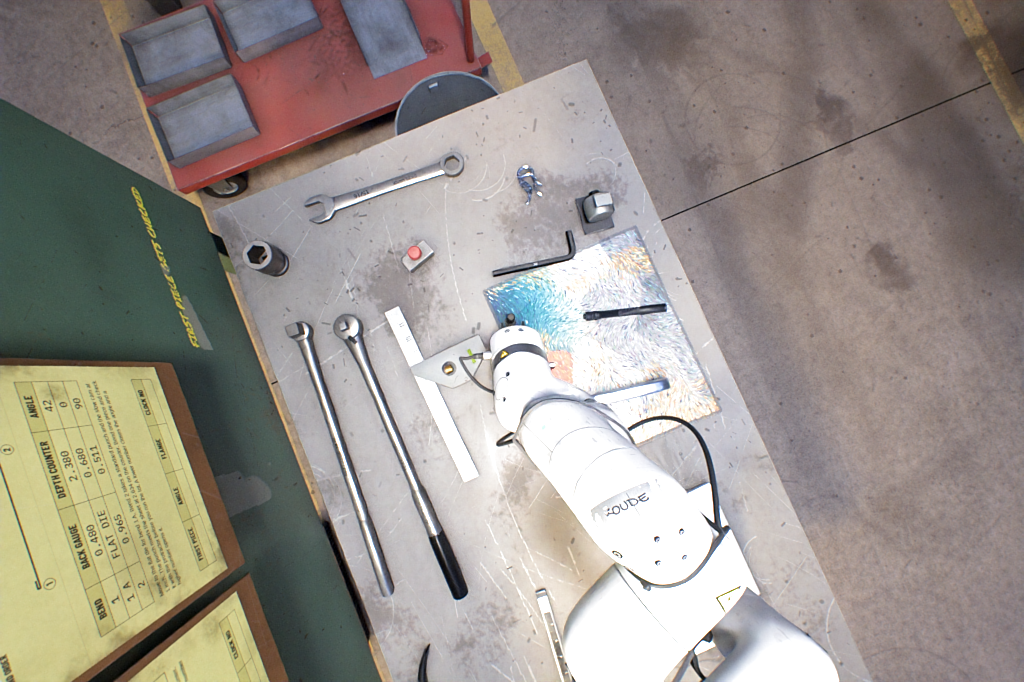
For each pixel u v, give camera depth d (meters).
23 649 0.249
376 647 1.527
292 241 0.713
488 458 0.687
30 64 1.683
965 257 1.621
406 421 0.691
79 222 0.447
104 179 0.508
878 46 1.680
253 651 0.405
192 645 0.349
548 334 0.700
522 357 0.527
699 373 0.695
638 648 0.318
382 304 0.705
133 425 0.379
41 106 1.671
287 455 0.644
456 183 0.719
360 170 0.721
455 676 0.664
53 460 0.305
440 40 1.454
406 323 0.691
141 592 0.327
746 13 1.691
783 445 1.573
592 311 0.687
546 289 0.705
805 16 1.689
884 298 1.610
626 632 0.323
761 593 0.672
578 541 0.678
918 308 1.608
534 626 0.669
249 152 1.428
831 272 1.618
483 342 0.700
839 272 1.618
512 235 0.712
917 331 1.601
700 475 0.684
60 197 0.436
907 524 1.553
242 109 1.437
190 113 1.436
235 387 0.589
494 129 0.725
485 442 0.689
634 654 0.317
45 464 0.299
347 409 0.693
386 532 0.679
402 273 0.708
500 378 0.521
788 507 0.681
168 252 0.568
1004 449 1.570
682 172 1.646
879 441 1.573
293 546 0.570
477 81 1.254
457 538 0.678
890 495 1.560
